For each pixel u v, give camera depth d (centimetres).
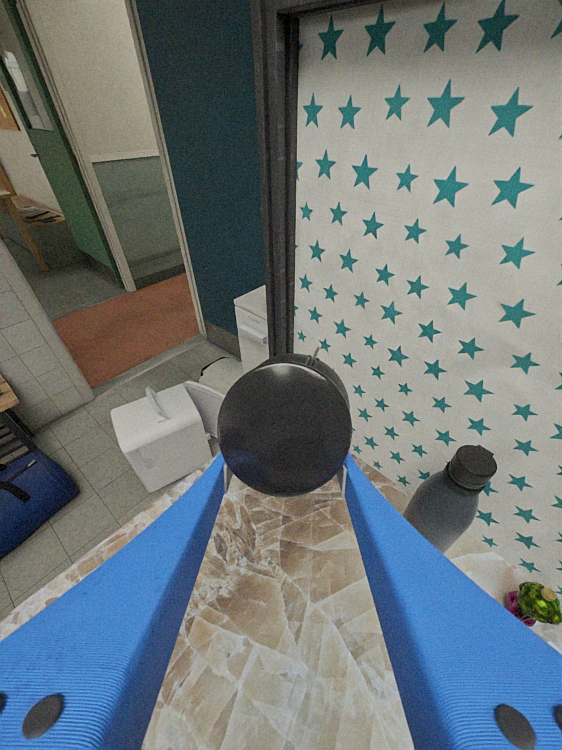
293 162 43.3
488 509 50.9
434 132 31.4
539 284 31.6
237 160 133.9
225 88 120.0
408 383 49.5
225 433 11.0
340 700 41.2
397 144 34.2
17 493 119.8
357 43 32.2
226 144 133.2
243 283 175.0
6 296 138.4
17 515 120.9
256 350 118.5
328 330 56.1
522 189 29.0
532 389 37.1
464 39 26.8
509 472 44.8
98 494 144.9
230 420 10.9
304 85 37.9
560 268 29.9
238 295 183.7
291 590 50.5
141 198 272.0
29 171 352.1
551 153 26.6
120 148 244.6
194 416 131.9
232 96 119.9
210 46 115.0
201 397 149.2
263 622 47.4
